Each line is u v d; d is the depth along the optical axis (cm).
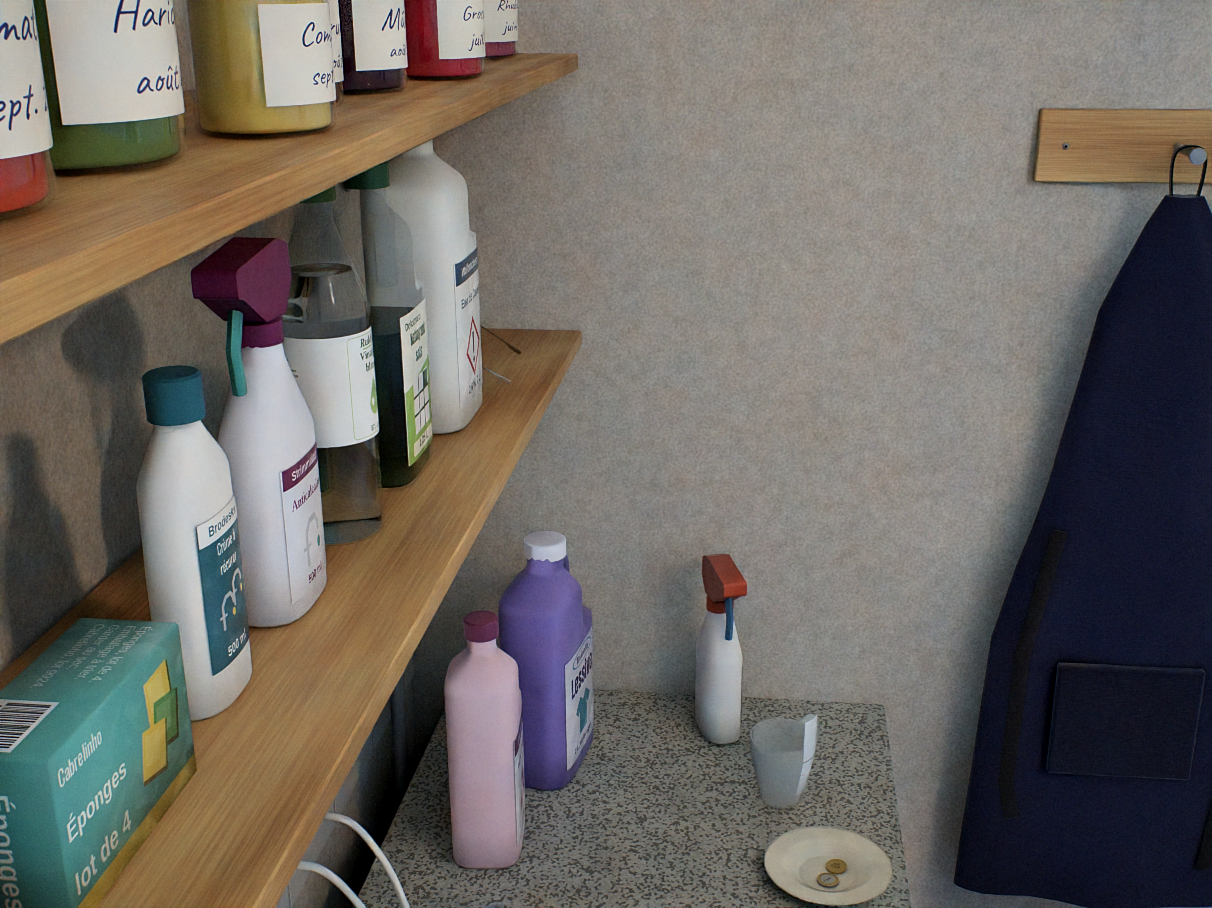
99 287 46.7
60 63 60.0
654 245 163.4
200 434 76.3
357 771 161.6
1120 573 161.7
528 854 149.3
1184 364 152.3
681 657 181.2
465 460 121.1
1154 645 163.0
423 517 108.5
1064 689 165.3
